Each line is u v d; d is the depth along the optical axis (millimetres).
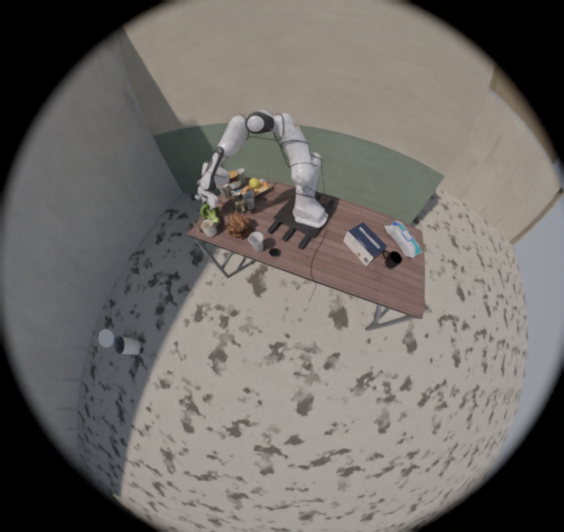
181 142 1486
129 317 1558
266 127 527
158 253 1972
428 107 465
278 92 794
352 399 1206
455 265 1779
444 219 2194
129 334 1459
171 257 1933
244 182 1277
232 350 1453
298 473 829
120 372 1216
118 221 1577
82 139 539
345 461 869
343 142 999
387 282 864
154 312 1604
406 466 664
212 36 334
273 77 686
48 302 620
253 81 738
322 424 1109
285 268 918
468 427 652
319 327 1540
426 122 557
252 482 752
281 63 571
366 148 958
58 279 791
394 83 454
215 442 992
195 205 2351
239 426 1104
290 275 1787
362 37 251
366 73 478
